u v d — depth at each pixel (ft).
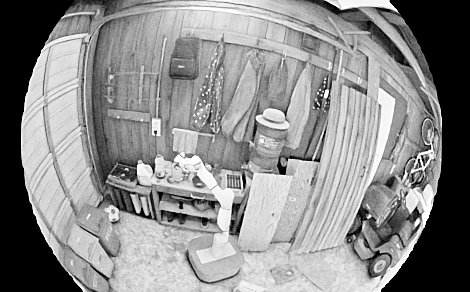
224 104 5.548
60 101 2.997
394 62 4.502
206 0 3.958
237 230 6.578
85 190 4.884
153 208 6.283
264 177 5.256
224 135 6.013
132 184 5.530
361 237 5.600
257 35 4.592
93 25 3.294
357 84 5.155
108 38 4.134
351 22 4.292
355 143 5.191
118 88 5.061
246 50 4.810
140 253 4.673
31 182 1.243
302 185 6.213
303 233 5.531
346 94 4.805
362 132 5.116
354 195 5.512
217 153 6.306
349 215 5.710
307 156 6.511
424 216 2.188
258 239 5.758
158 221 6.126
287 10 4.101
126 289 2.943
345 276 4.204
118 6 3.547
